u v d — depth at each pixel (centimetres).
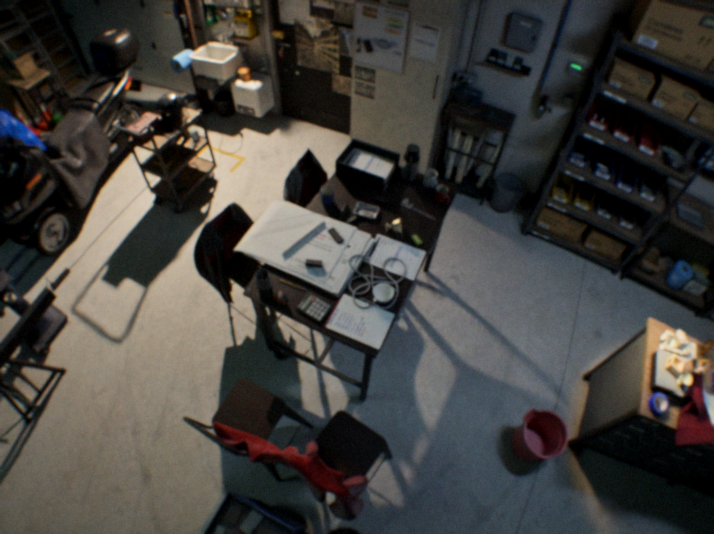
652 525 223.9
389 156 263.7
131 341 293.4
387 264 225.6
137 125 299.6
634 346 225.7
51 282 309.2
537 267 345.5
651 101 220.7
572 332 310.9
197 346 294.6
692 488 227.7
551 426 252.5
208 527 157.1
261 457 177.5
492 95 319.4
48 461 235.2
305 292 214.1
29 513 214.5
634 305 326.7
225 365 287.7
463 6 258.2
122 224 357.4
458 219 371.9
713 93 220.1
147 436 254.6
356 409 274.3
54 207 309.9
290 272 218.0
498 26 269.5
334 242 229.9
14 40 406.3
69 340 289.6
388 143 372.3
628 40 198.6
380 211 246.8
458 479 249.0
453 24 255.9
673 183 287.8
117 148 378.7
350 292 215.0
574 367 294.0
